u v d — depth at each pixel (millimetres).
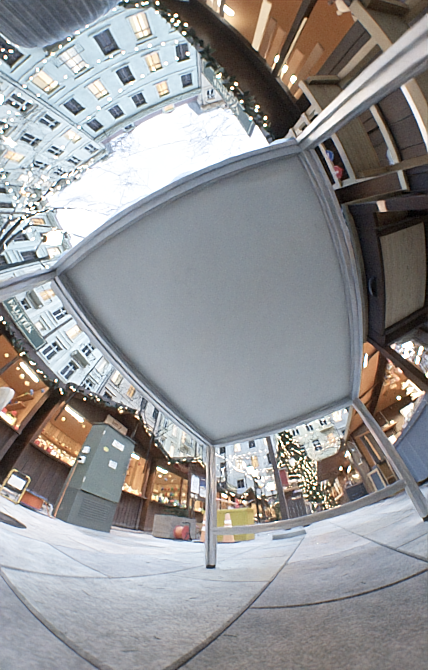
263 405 856
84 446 1760
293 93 878
